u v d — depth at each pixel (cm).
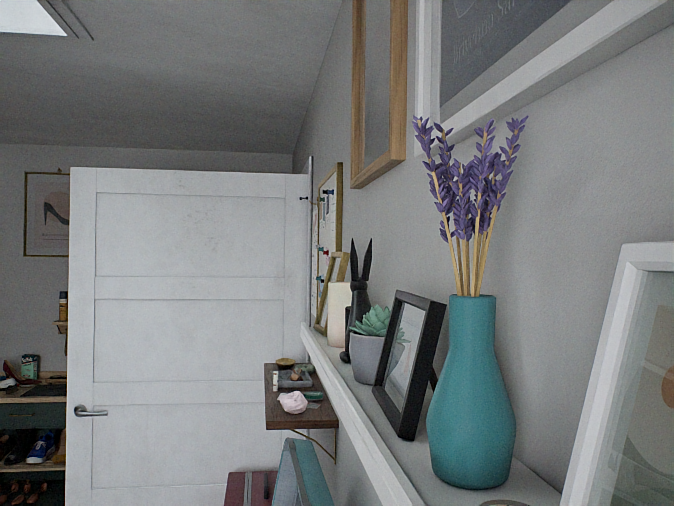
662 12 30.7
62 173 403.2
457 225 43.8
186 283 253.6
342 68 165.6
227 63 225.4
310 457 126.9
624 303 27.3
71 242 247.4
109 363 250.2
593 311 39.4
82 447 247.9
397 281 95.6
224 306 256.5
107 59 222.8
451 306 45.2
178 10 176.8
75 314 247.6
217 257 256.2
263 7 173.8
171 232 253.6
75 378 247.5
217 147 404.2
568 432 42.3
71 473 247.3
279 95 269.7
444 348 70.9
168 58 220.6
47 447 373.9
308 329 125.3
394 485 41.7
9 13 191.7
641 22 32.0
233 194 256.3
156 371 252.7
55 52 215.8
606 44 35.4
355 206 139.2
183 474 254.1
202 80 248.1
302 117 312.3
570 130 42.7
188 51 212.7
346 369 88.2
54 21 193.5
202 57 218.9
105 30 193.6
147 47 209.1
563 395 43.1
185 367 254.3
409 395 54.4
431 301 54.6
